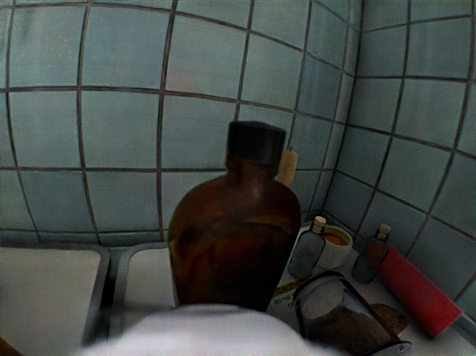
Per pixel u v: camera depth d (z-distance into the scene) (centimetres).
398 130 25.3
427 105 20.2
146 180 23.9
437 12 15.3
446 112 17.6
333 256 23.4
